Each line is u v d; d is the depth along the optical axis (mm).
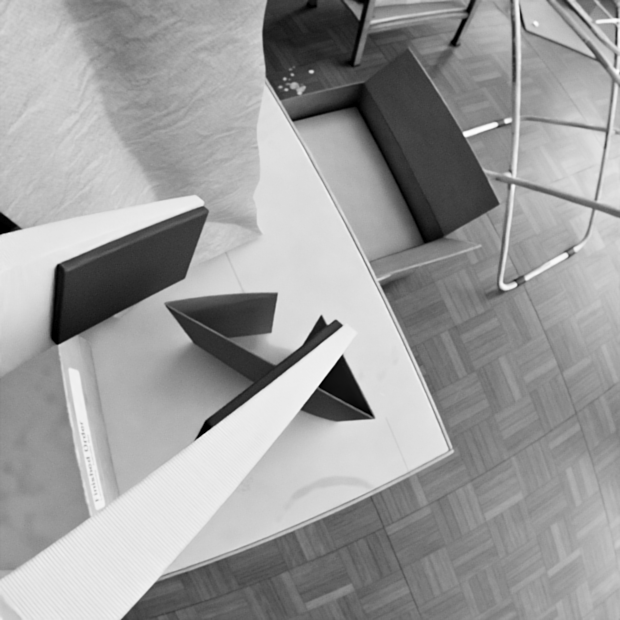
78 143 234
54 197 251
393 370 457
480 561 1113
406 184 1082
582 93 1388
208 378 459
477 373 1209
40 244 70
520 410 1187
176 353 464
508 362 1212
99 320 90
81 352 430
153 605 1110
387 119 1048
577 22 1453
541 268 1241
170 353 464
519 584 1093
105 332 468
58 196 253
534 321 1232
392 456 442
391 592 1106
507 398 1194
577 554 1099
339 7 1447
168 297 474
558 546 1108
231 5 185
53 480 346
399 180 1110
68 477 346
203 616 1103
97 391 452
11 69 161
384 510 1150
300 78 1383
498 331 1229
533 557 1107
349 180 1125
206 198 363
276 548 1137
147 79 219
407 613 1092
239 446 60
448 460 1169
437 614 1088
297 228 485
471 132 1325
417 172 1018
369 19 1176
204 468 56
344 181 1124
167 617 1103
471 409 1192
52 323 82
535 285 1251
